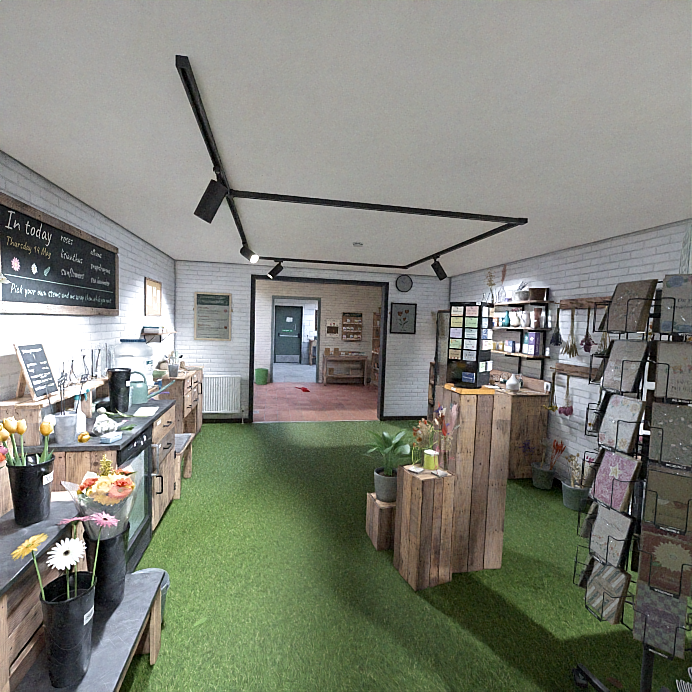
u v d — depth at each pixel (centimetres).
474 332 228.1
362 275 592.6
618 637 194.2
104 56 120.5
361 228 326.5
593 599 135.6
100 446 197.3
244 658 175.0
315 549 260.6
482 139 165.1
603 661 179.0
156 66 124.5
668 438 116.6
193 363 553.6
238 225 327.2
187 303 546.2
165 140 176.4
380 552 257.6
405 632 192.0
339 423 588.3
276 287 934.3
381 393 610.9
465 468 234.4
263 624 195.0
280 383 940.9
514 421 387.4
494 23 102.1
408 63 118.9
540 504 339.3
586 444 348.0
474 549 239.7
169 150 186.9
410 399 622.4
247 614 200.7
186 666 168.6
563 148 170.7
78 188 248.2
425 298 614.9
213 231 357.1
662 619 119.3
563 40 107.2
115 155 194.9
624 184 209.6
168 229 355.4
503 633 193.1
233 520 293.0
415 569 220.0
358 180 217.4
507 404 236.8
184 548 256.9
